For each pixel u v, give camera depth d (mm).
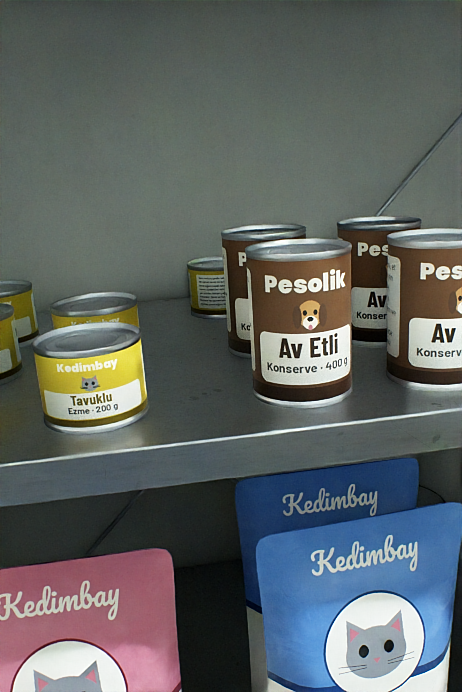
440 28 786
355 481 618
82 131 755
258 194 810
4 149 746
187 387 498
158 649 512
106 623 497
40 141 750
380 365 521
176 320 704
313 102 788
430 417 425
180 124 770
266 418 431
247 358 557
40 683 489
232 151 789
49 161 758
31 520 887
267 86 774
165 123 767
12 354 536
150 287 821
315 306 423
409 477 626
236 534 947
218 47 752
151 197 789
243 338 554
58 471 394
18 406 479
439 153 832
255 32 754
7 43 714
